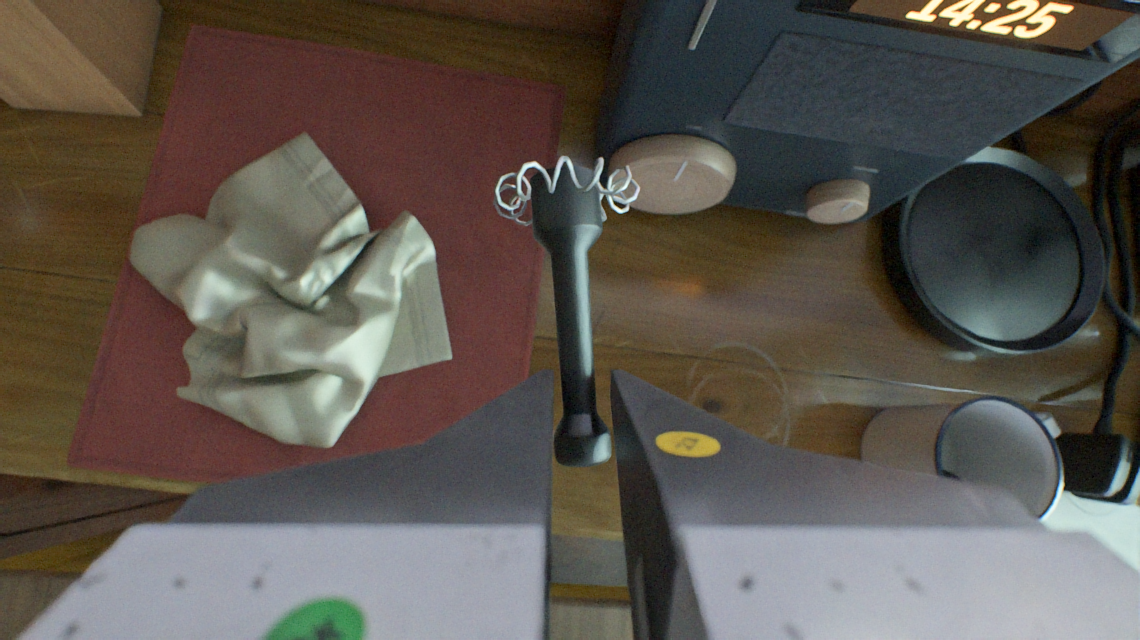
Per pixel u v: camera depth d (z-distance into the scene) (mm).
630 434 77
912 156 321
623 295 409
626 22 292
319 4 433
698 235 423
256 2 429
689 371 403
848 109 284
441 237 405
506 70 436
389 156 414
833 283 425
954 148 307
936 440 326
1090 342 433
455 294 398
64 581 320
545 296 404
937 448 323
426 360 386
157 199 394
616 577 1156
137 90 398
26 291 376
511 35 442
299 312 358
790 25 235
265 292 376
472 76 431
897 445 362
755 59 257
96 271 382
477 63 435
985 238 425
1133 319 440
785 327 415
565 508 378
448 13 437
